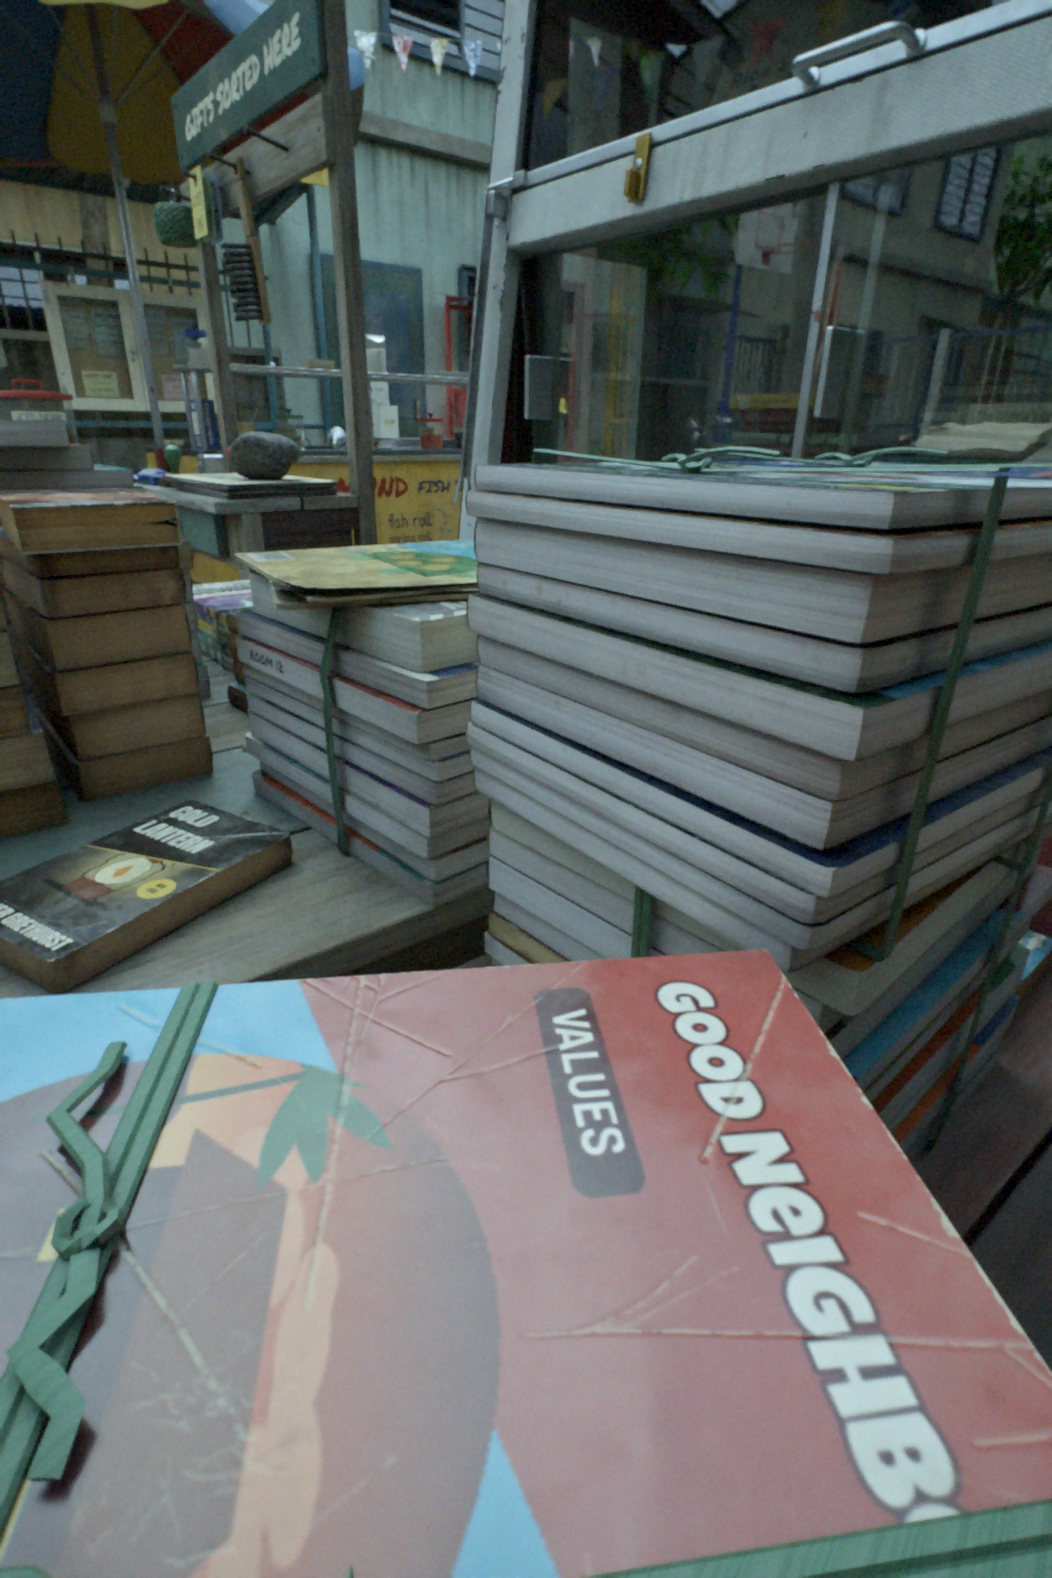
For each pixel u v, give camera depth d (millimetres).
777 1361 144
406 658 475
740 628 267
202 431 3173
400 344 6496
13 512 538
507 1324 150
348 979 243
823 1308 153
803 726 248
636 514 284
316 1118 194
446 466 3879
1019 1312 385
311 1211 171
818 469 266
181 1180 178
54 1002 232
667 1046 218
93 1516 123
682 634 287
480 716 402
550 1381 141
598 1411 137
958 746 290
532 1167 182
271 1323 150
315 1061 211
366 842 560
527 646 355
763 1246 165
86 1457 130
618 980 244
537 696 366
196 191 1416
